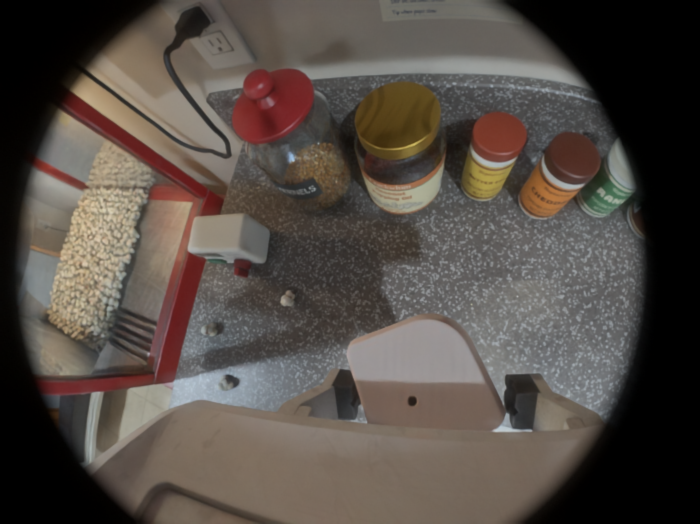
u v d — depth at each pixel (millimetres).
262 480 68
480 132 242
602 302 260
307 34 262
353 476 66
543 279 286
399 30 237
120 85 382
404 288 330
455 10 201
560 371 260
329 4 225
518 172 318
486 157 244
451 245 324
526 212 299
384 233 352
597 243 274
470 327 299
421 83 273
